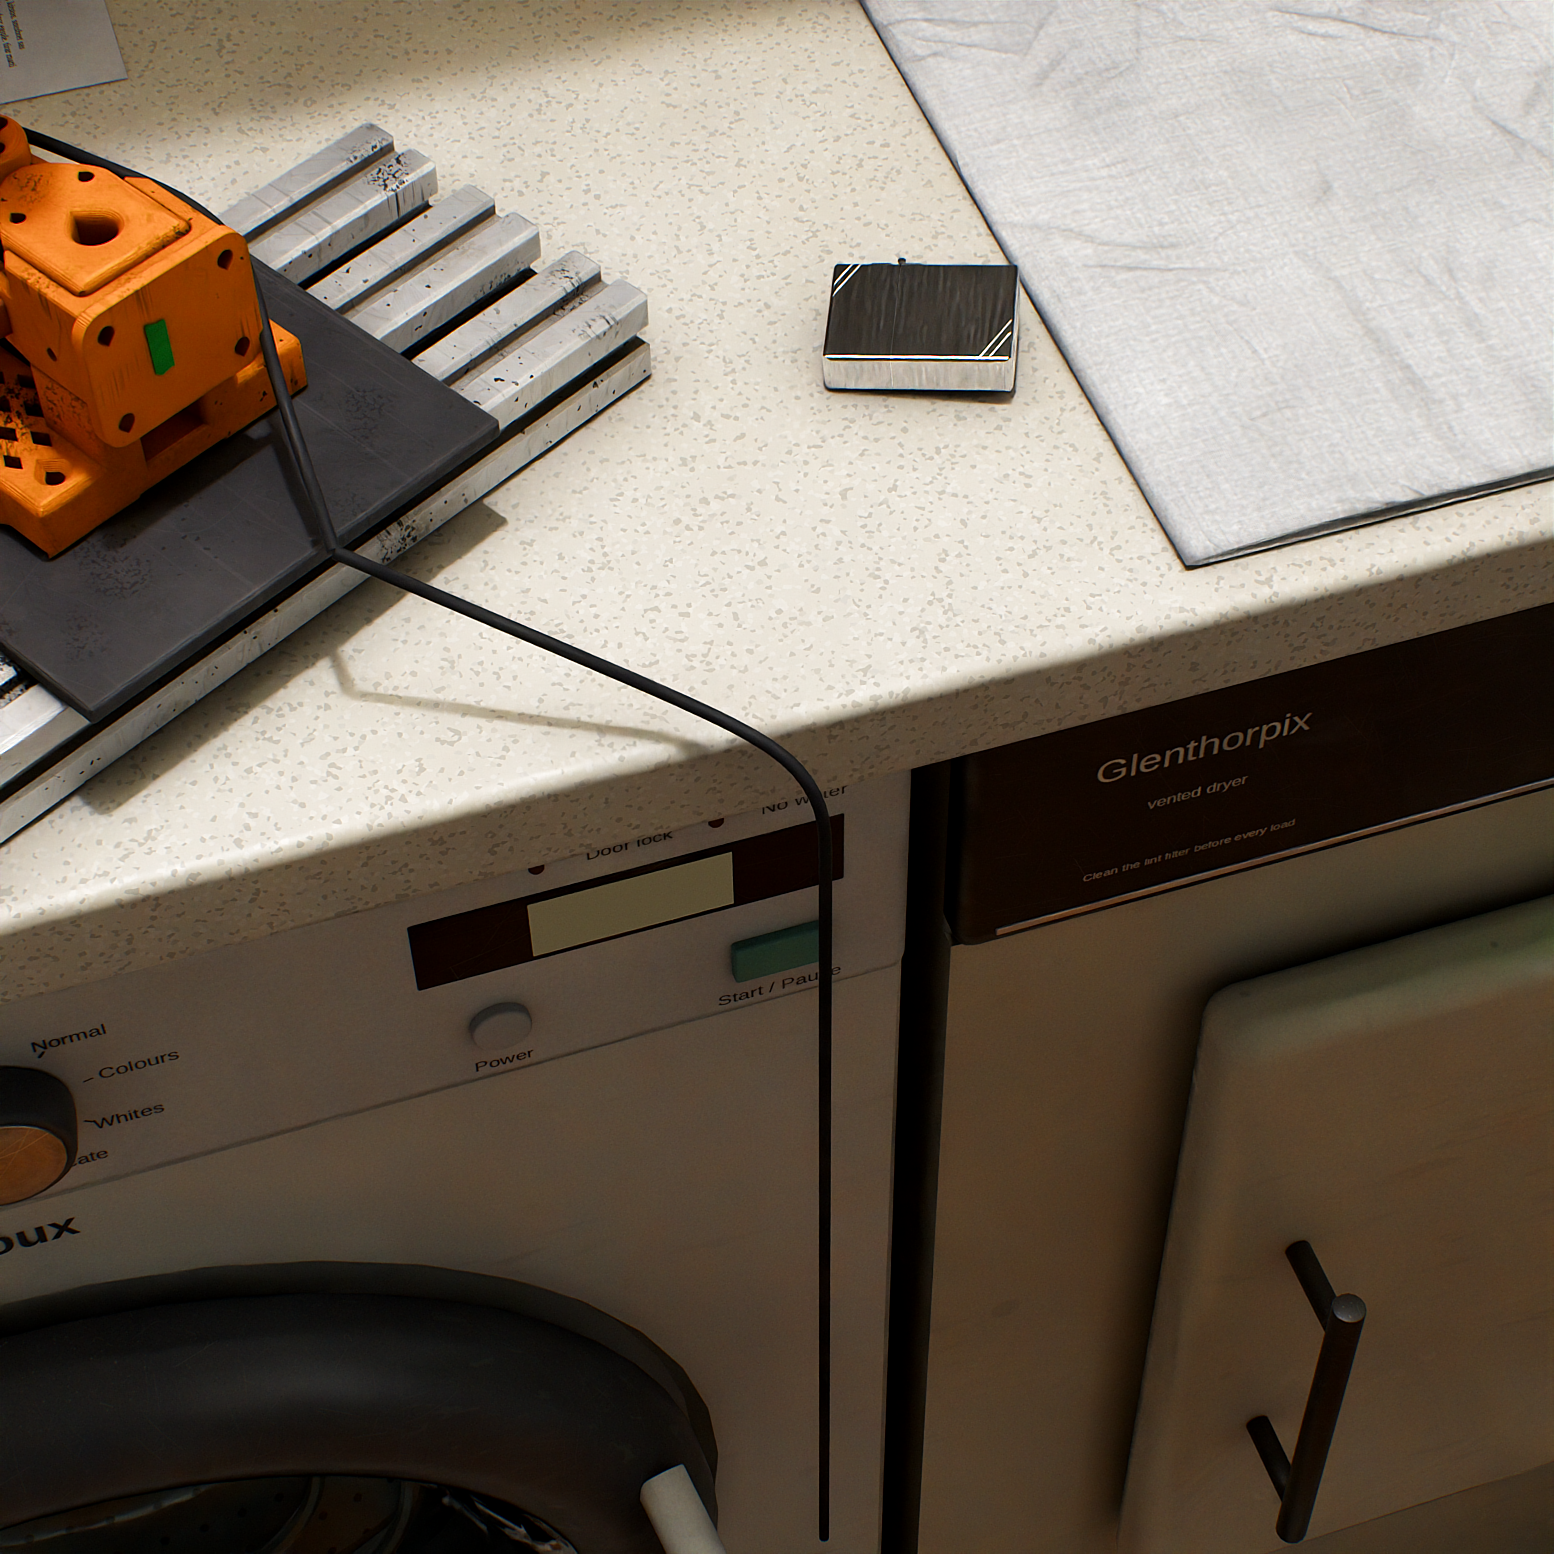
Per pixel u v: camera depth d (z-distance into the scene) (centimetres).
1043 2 95.5
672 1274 103.2
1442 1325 117.4
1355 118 91.6
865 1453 117.9
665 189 90.5
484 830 76.3
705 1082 95.2
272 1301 94.8
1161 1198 110.2
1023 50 94.0
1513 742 94.3
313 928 82.6
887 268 85.6
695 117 92.7
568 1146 95.4
